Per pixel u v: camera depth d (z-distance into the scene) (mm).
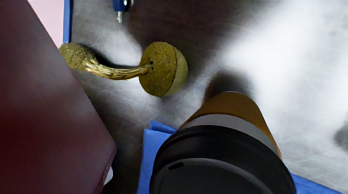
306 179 169
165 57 143
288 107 157
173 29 172
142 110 211
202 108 122
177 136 87
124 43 194
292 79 150
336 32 133
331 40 135
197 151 73
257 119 106
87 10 198
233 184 73
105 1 188
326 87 144
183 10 164
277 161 75
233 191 75
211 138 78
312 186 168
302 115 155
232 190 75
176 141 86
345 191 161
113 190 270
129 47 193
